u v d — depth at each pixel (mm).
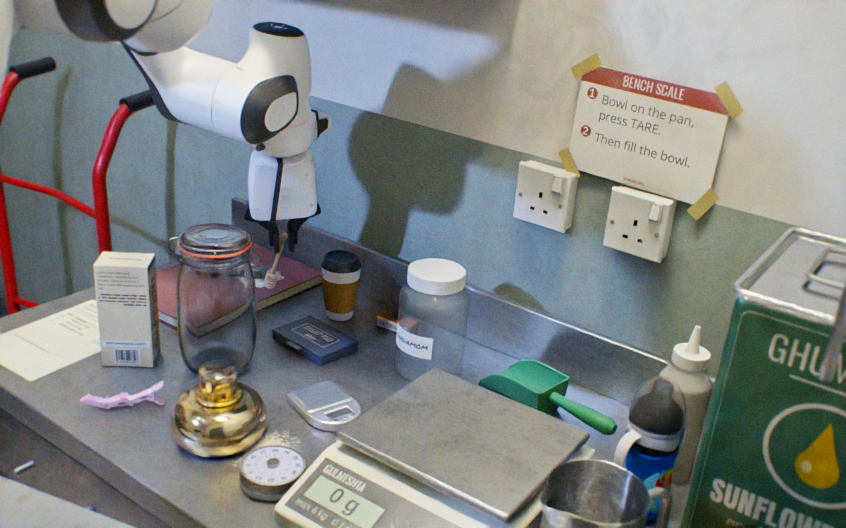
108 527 966
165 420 1141
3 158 2226
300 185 1292
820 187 1053
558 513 804
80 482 1130
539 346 1336
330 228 1582
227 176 1714
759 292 831
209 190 1760
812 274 857
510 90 1273
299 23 1484
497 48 1266
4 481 1022
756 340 828
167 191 1846
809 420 821
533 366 1280
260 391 1224
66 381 1207
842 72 1002
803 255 933
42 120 2063
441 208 1414
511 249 1353
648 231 1172
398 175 1448
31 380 1202
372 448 978
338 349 1317
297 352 1329
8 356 1254
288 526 950
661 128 1144
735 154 1103
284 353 1327
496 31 1259
